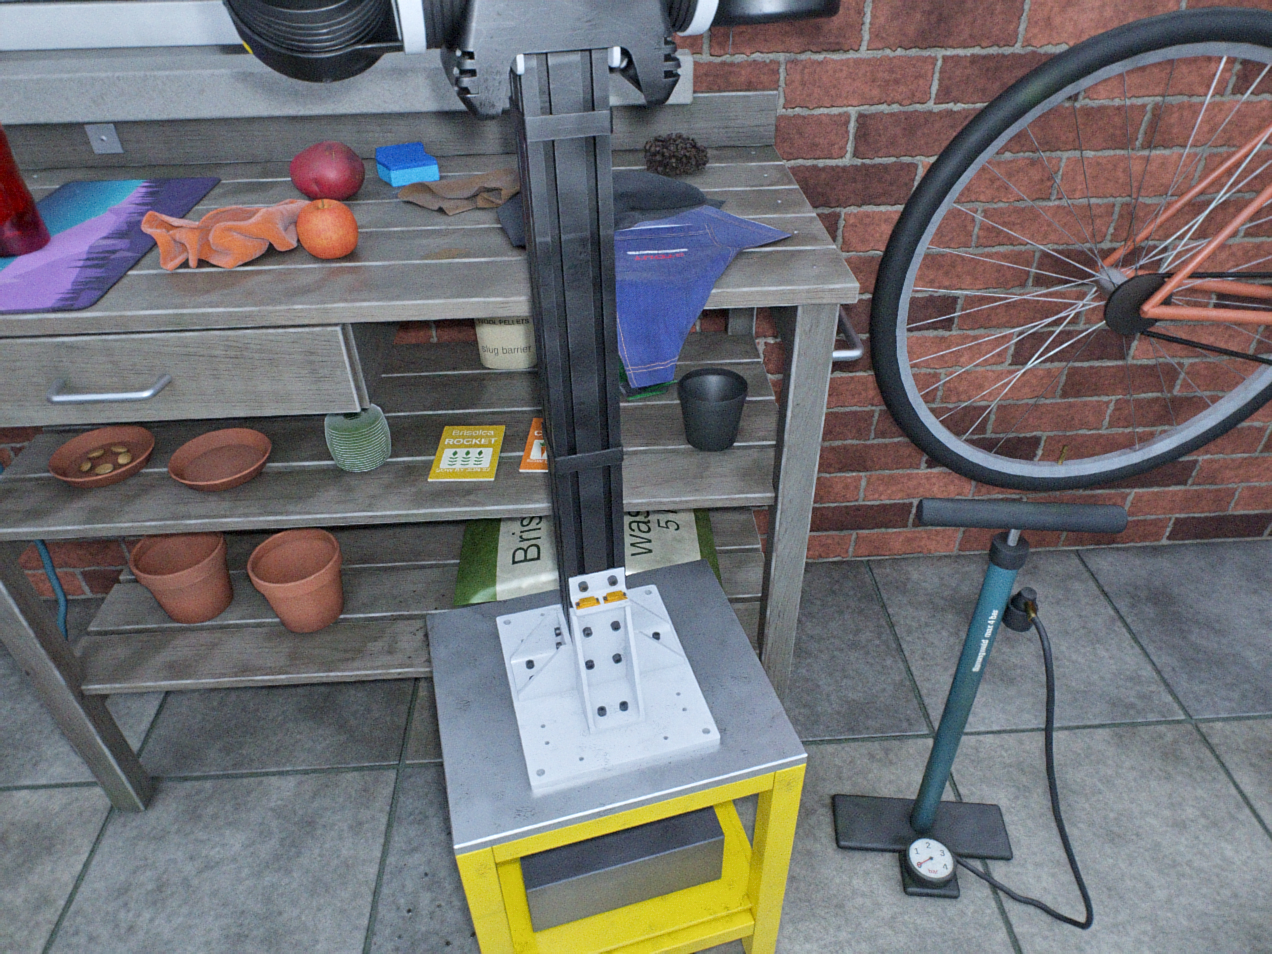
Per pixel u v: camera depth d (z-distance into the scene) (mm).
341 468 1145
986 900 1246
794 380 964
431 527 1498
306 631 1301
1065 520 939
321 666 1252
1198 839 1315
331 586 1278
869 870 1284
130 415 932
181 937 1222
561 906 1051
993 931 1211
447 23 538
